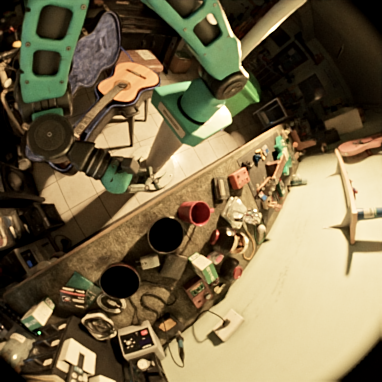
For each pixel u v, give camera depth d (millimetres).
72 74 388
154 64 888
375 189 263
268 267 482
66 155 136
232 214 495
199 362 206
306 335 131
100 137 1053
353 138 738
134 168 164
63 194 838
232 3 1408
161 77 1501
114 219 1011
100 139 1051
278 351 139
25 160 622
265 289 388
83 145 151
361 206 305
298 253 433
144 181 266
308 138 1239
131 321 293
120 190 204
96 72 551
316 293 228
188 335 337
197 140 435
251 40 231
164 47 1220
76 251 282
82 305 221
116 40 520
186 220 396
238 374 122
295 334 157
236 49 152
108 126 1101
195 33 118
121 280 308
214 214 519
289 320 214
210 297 408
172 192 453
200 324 373
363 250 182
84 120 516
